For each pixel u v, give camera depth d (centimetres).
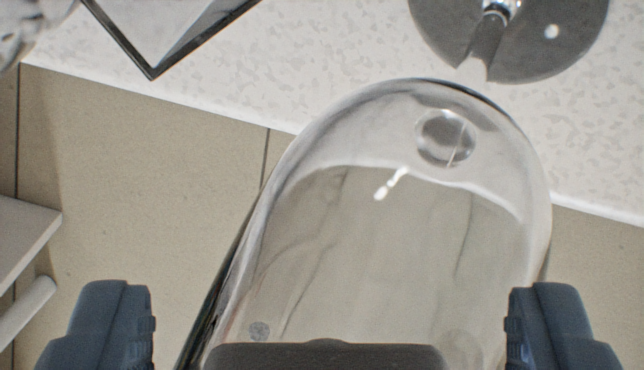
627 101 39.5
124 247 165.0
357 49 41.1
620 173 40.7
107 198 162.0
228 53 42.4
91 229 165.0
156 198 159.9
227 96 43.2
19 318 165.5
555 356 19.3
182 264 163.8
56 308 173.1
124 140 157.0
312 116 42.7
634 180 40.7
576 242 147.0
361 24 40.6
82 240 166.3
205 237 160.8
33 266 170.6
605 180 40.9
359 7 40.4
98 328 20.1
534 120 40.6
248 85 42.8
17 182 164.8
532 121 40.6
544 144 40.9
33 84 156.7
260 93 42.8
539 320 20.4
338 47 41.2
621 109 39.6
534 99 40.3
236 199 156.8
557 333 19.9
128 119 155.4
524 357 19.9
